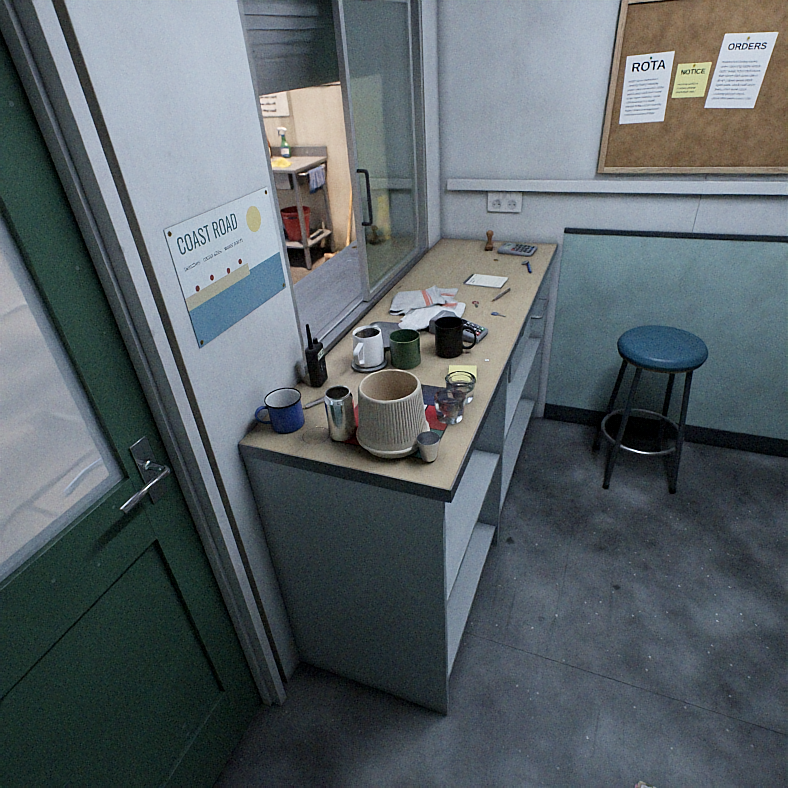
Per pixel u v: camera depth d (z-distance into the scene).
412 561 1.269
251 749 1.569
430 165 2.213
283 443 1.259
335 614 1.535
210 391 1.155
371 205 1.684
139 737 1.204
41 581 0.902
